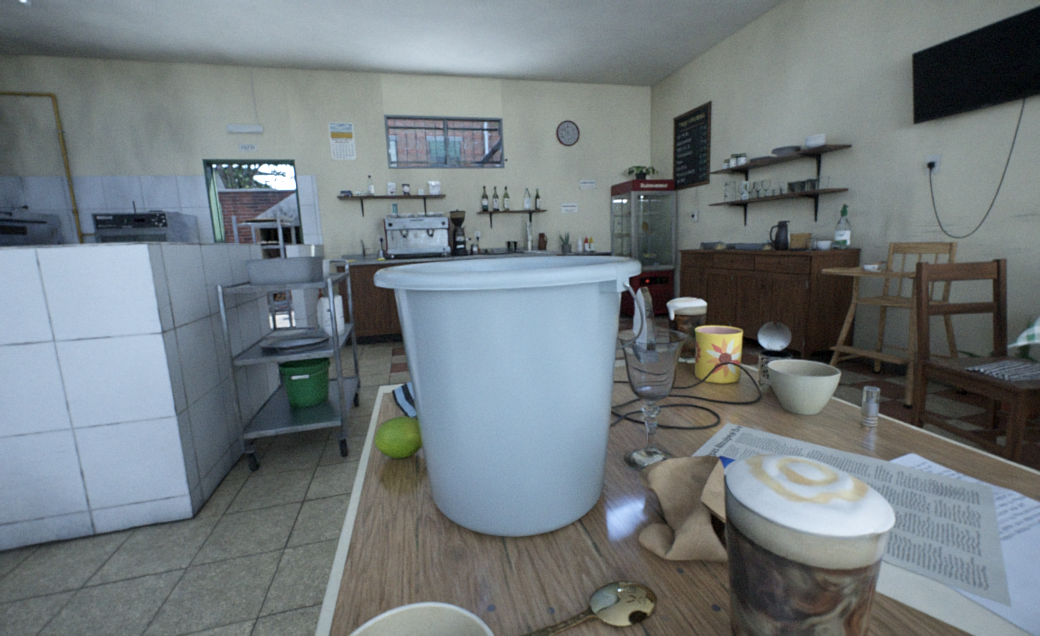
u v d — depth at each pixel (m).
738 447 0.599
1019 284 2.450
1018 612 0.328
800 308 3.293
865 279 3.271
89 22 3.628
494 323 0.374
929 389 2.770
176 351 1.722
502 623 0.339
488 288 0.348
